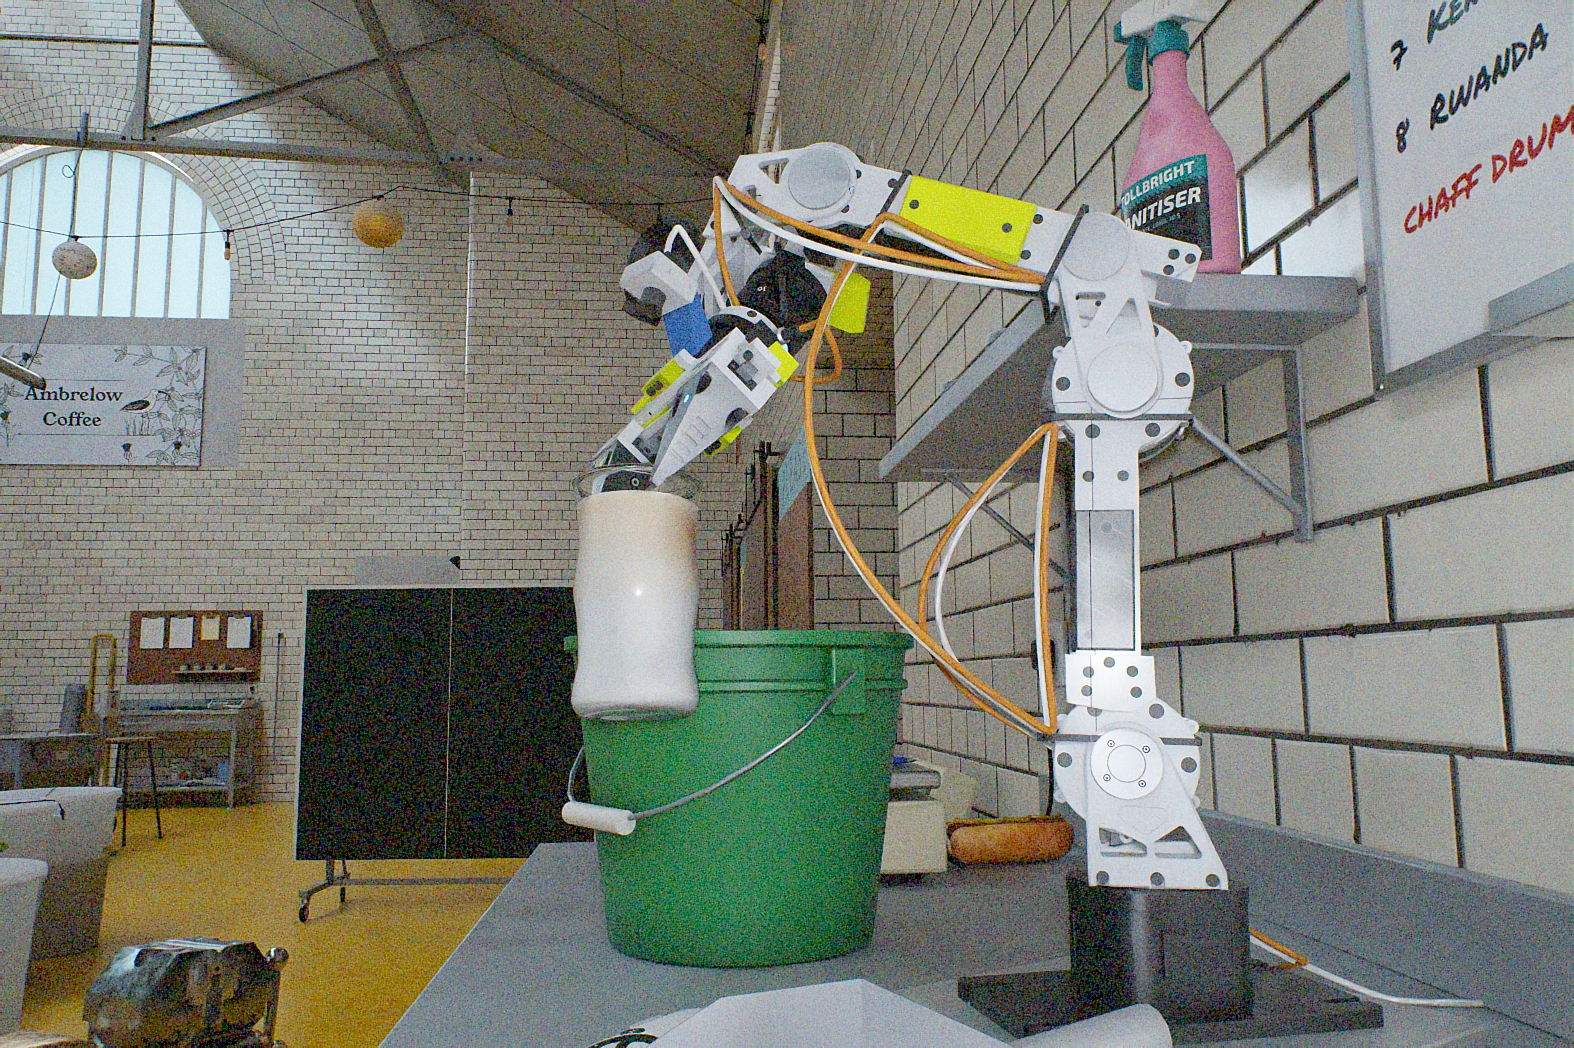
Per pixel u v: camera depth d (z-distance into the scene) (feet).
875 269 11.297
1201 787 3.936
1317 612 3.236
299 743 19.464
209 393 38.929
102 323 38.872
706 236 2.593
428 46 28.075
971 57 6.971
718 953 2.830
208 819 32.675
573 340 35.073
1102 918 2.235
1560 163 2.301
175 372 38.808
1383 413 2.940
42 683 37.261
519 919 3.449
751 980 2.717
